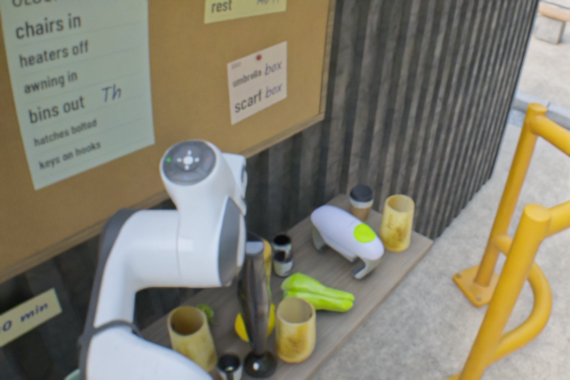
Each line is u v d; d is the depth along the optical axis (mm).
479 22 1962
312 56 1002
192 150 524
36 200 530
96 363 324
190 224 490
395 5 1277
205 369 735
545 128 1782
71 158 568
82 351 338
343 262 1098
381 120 1435
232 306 907
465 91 2089
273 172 1041
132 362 321
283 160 1091
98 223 634
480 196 3001
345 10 1082
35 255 541
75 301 657
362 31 1191
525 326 1596
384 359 1783
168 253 475
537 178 3295
